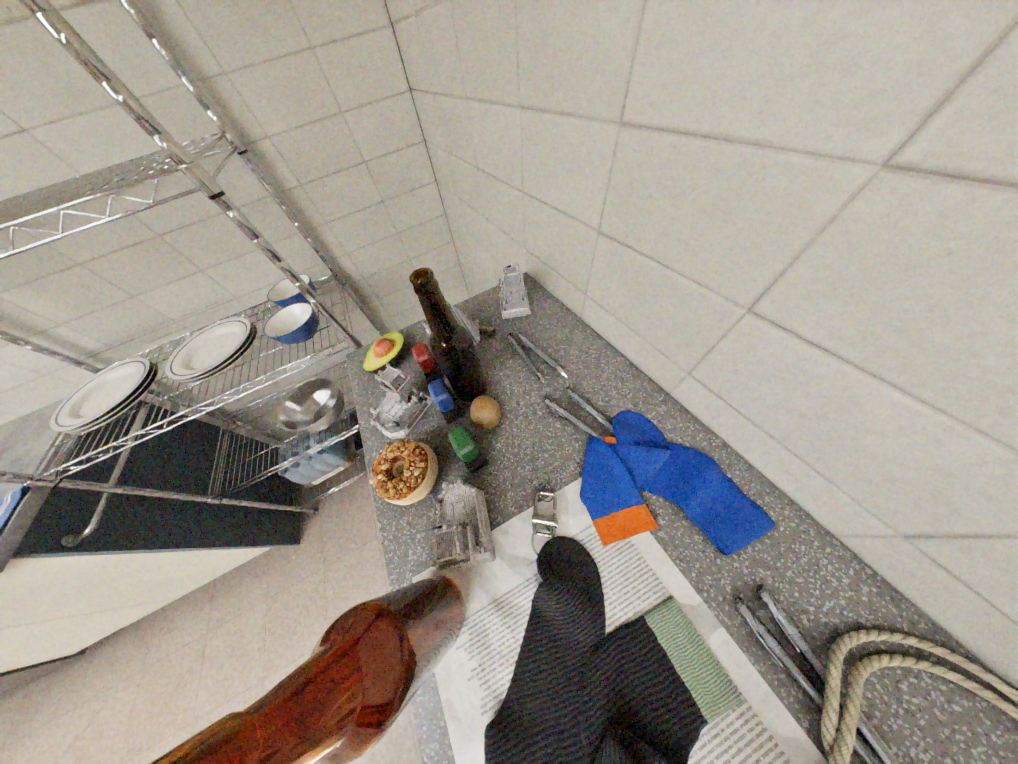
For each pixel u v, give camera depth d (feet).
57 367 2.698
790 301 0.683
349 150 2.497
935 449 0.579
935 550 0.658
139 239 2.311
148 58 1.745
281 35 1.902
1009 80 0.360
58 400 2.909
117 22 1.621
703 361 0.997
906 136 0.446
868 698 0.667
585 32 0.821
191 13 1.701
